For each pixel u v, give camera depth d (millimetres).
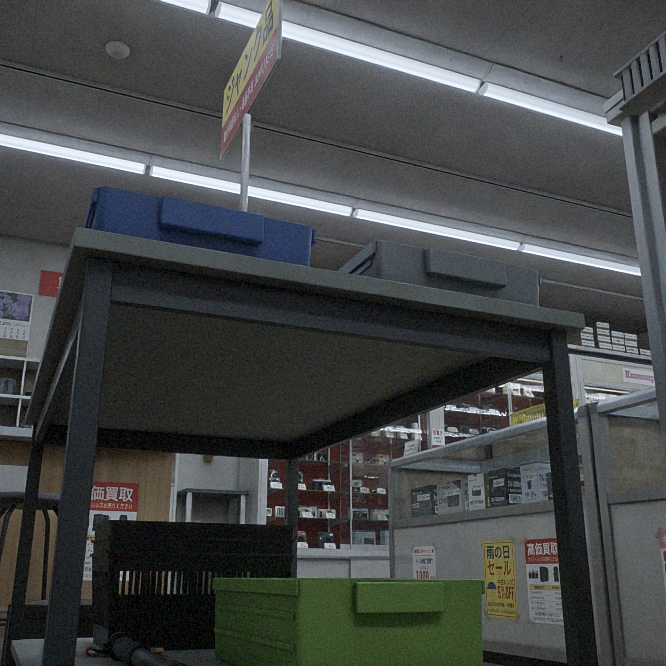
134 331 1174
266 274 958
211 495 4993
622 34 3191
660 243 761
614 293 6082
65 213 4795
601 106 3640
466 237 4929
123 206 971
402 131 3894
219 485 5222
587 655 1015
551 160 4160
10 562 3139
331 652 1021
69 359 1144
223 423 1883
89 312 874
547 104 3560
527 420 3295
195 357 1313
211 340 1217
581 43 3246
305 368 1379
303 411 1741
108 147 4026
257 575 1611
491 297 1177
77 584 789
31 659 1342
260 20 1711
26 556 1790
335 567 4940
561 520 1077
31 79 3498
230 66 3402
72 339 1072
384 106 3688
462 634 1106
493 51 3298
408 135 3930
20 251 5121
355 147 4022
